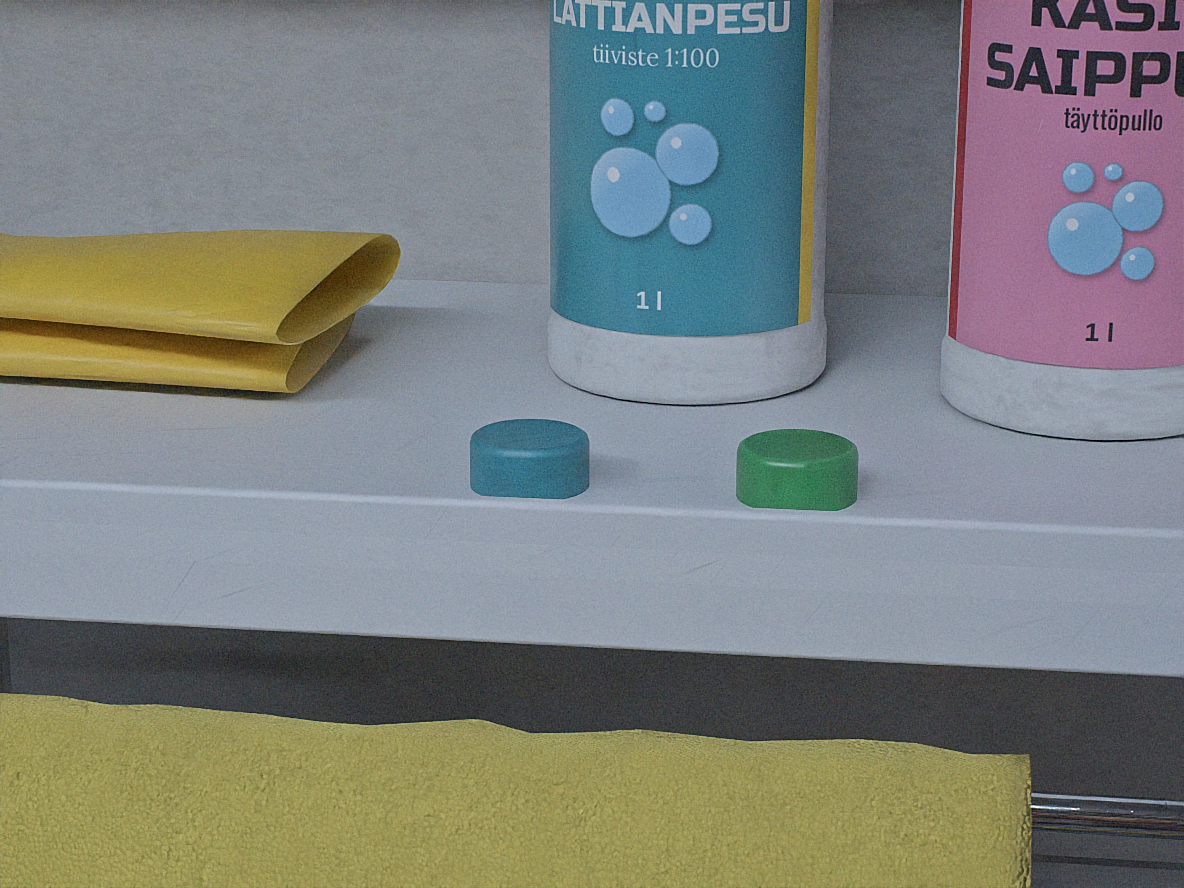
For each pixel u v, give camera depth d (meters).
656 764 0.564
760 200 0.683
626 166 0.681
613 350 0.697
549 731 0.909
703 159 0.675
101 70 0.858
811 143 0.691
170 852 0.562
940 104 0.822
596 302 0.698
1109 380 0.657
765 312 0.694
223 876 0.560
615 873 0.549
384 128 0.850
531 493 0.611
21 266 0.709
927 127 0.825
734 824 0.553
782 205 0.688
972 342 0.677
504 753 0.569
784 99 0.679
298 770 0.570
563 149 0.698
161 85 0.857
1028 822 0.547
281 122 0.855
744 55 0.669
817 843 0.548
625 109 0.676
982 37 0.654
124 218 0.873
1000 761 0.560
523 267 0.858
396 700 0.914
